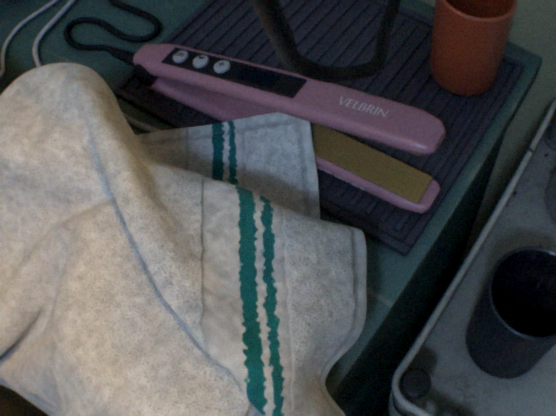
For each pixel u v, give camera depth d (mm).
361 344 422
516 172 499
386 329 562
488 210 782
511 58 527
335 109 429
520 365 434
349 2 572
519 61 526
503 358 431
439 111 504
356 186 468
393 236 455
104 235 371
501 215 535
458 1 490
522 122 634
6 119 410
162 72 499
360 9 566
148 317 345
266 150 485
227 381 324
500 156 695
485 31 444
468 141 489
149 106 524
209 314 330
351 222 460
